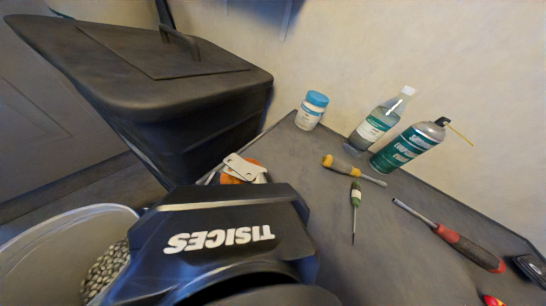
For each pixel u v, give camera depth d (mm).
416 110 332
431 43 266
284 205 90
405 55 292
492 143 298
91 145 736
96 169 787
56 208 630
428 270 215
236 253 53
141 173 843
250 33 434
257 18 400
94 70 191
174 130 234
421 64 288
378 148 426
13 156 551
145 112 178
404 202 312
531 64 227
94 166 794
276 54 428
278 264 51
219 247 56
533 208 321
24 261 362
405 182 372
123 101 167
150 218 70
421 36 268
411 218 283
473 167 336
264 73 420
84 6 337
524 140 273
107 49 242
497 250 293
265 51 441
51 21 252
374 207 274
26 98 510
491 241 307
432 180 398
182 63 281
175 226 63
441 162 363
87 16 349
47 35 217
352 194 269
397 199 312
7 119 499
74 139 671
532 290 247
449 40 254
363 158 395
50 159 638
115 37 273
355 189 275
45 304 389
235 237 62
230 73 336
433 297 189
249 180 189
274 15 374
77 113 636
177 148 263
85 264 507
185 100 209
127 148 895
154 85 209
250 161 225
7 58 448
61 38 223
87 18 352
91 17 353
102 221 486
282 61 430
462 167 346
